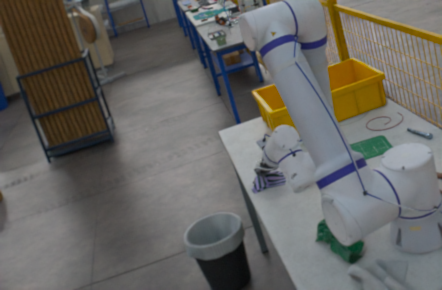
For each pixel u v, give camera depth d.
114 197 4.019
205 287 2.762
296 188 1.832
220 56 4.646
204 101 5.860
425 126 2.363
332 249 1.633
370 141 2.336
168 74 7.326
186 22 8.376
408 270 1.484
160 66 7.880
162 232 3.395
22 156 5.318
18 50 4.755
